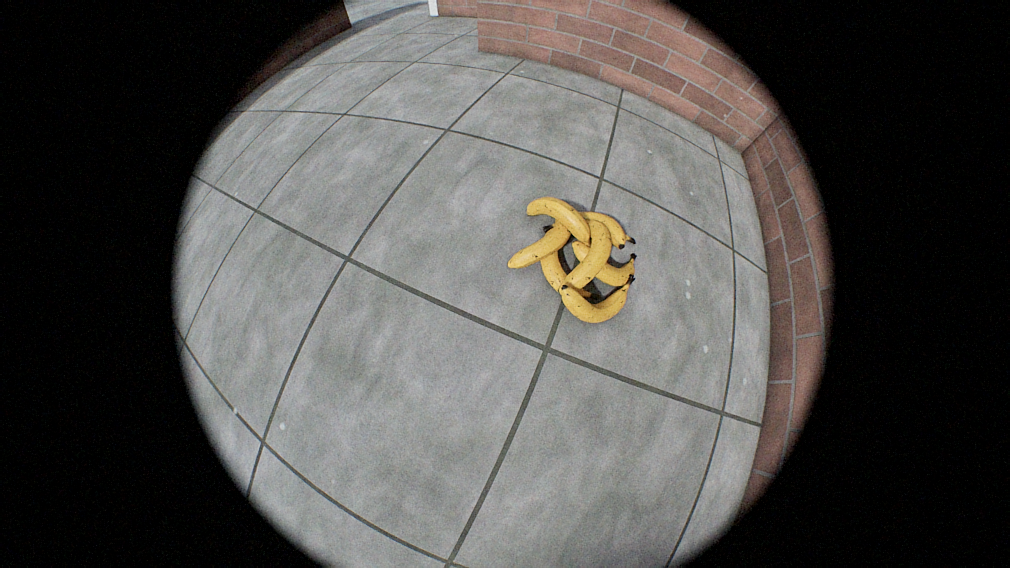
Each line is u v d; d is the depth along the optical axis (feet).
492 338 1.318
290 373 1.167
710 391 1.238
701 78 1.754
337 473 1.002
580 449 1.131
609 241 1.199
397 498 0.990
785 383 1.079
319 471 0.990
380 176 1.677
